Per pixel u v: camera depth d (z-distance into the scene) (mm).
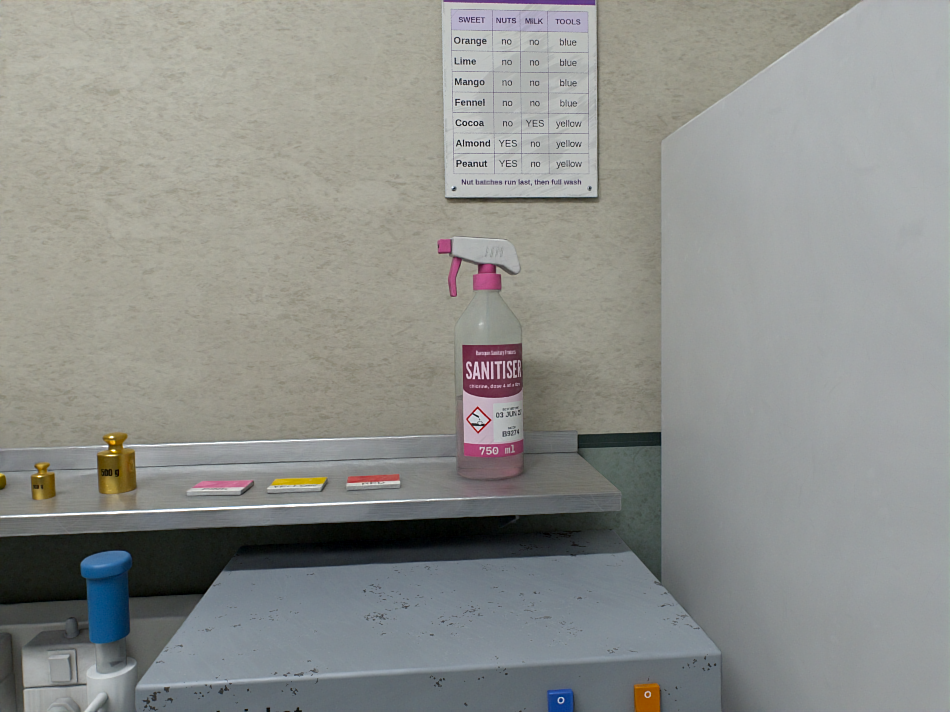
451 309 961
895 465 482
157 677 538
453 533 980
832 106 545
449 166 941
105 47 901
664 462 938
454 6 929
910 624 470
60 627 853
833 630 559
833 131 544
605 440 991
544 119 949
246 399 944
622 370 987
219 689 531
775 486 645
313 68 926
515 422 813
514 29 938
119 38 902
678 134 863
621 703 560
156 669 550
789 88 606
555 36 943
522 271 966
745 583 710
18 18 890
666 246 913
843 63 530
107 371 926
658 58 965
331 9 923
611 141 966
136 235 919
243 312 937
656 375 992
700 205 801
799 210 595
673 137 880
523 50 941
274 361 944
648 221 977
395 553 804
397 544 835
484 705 550
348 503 730
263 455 924
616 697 559
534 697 553
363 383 957
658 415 996
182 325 931
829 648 565
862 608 521
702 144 792
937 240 438
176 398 936
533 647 575
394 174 943
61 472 890
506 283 965
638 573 731
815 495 580
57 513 706
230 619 637
